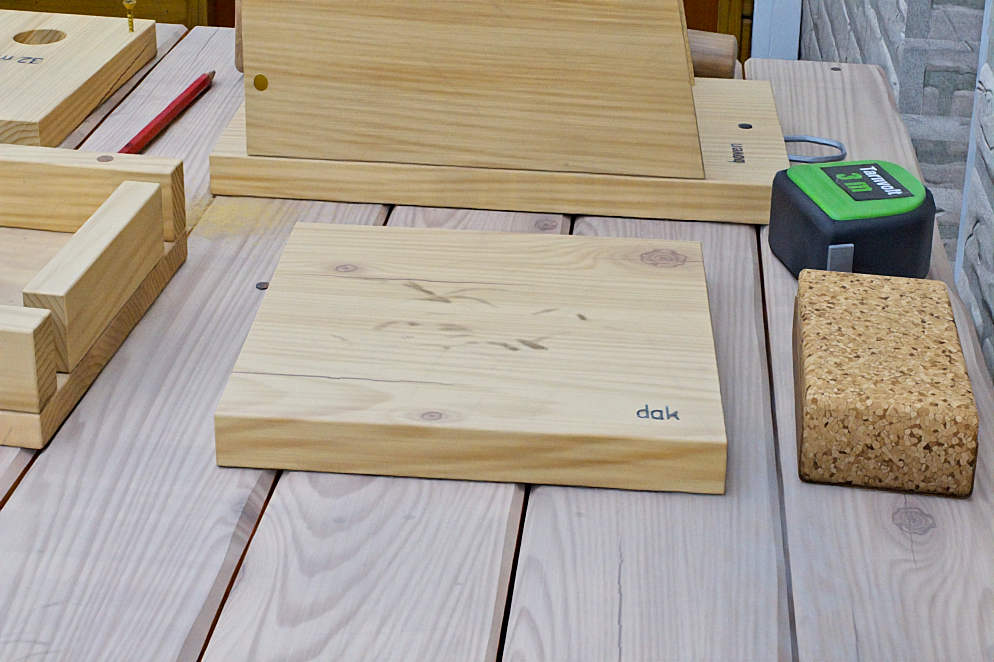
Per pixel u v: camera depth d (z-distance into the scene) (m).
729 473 0.595
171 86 0.969
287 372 0.612
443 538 0.554
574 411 0.590
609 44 0.776
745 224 0.801
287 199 0.818
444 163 0.802
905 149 0.896
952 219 1.565
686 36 0.911
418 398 0.596
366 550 0.547
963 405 0.573
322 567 0.538
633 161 0.793
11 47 0.961
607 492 0.582
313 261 0.701
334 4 0.781
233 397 0.594
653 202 0.799
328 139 0.804
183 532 0.555
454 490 0.581
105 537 0.551
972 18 1.501
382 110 0.796
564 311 0.662
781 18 2.645
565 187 0.801
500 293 0.676
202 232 0.776
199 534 0.554
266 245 0.768
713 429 0.580
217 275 0.737
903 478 0.579
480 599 0.524
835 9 2.131
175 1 2.816
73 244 0.650
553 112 0.789
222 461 0.590
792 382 0.656
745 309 0.716
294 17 0.785
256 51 0.792
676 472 0.578
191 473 0.588
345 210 0.807
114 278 0.660
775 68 1.021
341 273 0.691
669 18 0.769
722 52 0.965
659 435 0.576
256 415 0.583
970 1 1.496
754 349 0.683
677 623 0.515
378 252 0.711
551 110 0.789
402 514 0.567
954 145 1.542
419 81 0.790
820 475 0.584
